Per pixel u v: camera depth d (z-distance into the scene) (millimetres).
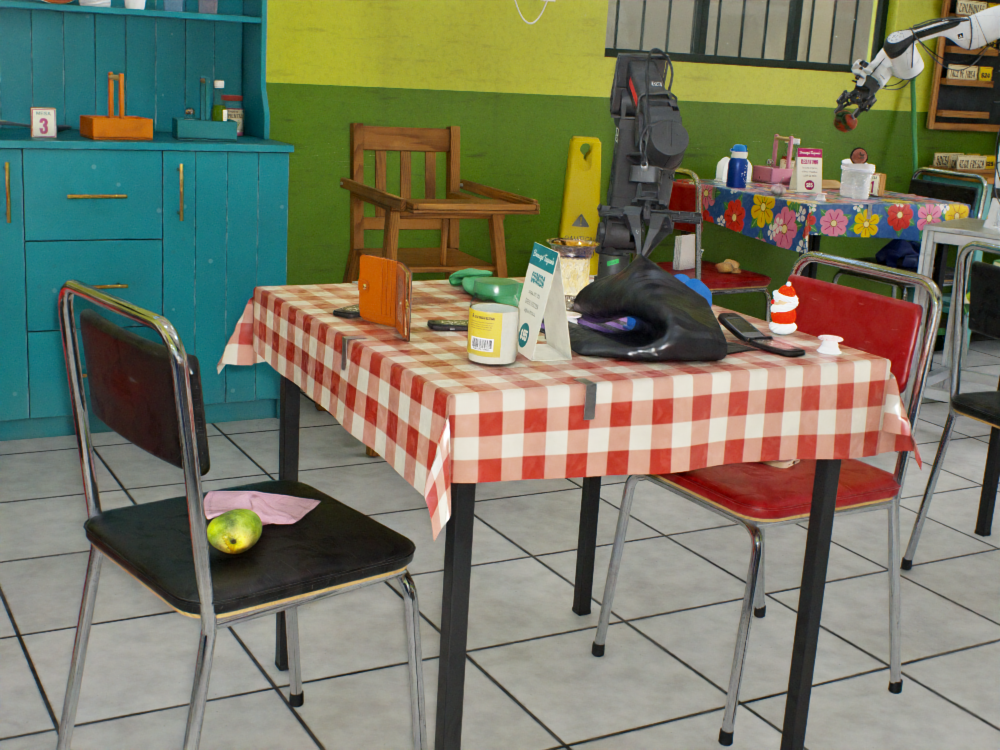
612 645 2722
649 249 2120
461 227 4822
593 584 3032
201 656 1774
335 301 2284
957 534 3513
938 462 3182
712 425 1936
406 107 4600
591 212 4569
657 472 1896
